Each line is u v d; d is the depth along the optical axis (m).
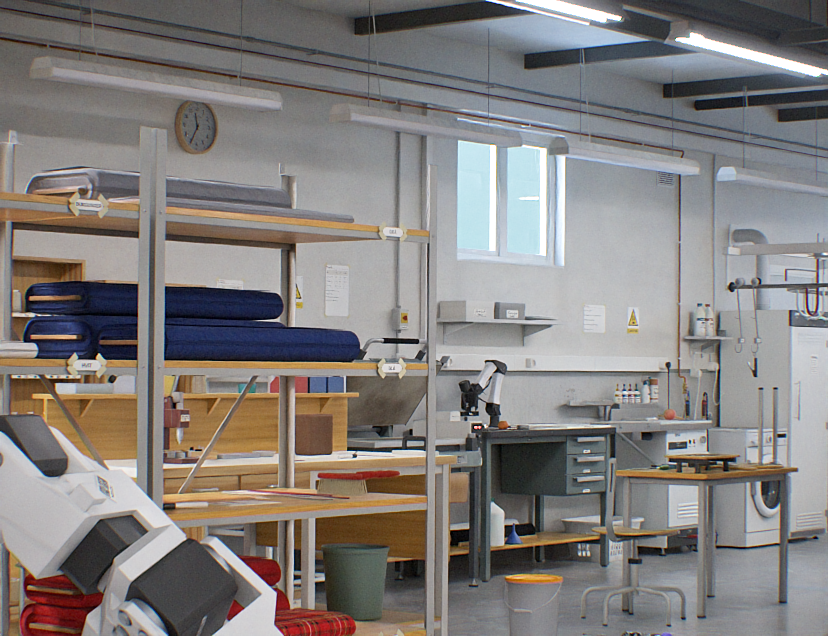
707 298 15.525
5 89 10.232
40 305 5.437
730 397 15.498
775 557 14.015
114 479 0.750
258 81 11.681
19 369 4.744
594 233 14.334
